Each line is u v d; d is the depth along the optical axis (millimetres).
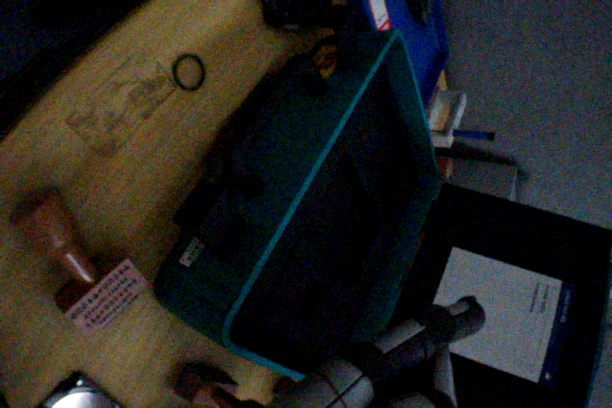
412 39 637
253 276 251
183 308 262
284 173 298
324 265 392
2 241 191
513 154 945
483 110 880
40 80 450
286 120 342
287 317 353
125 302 241
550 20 602
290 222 330
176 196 303
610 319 1347
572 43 612
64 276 230
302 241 351
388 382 160
